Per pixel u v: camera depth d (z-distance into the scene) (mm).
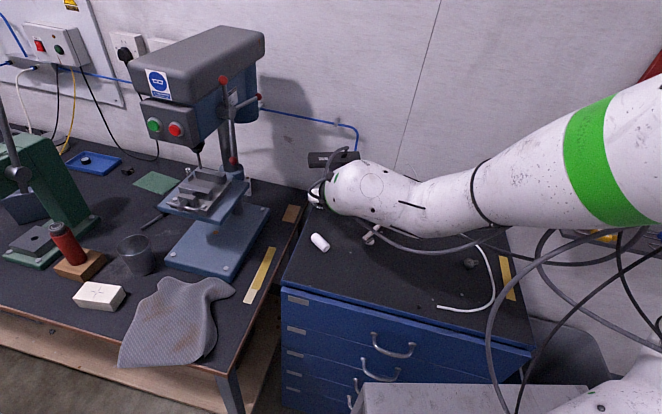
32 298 793
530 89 837
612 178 258
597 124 269
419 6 779
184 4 904
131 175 1190
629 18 704
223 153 885
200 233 963
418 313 757
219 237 958
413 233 584
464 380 861
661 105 228
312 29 868
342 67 913
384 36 838
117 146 1325
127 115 1208
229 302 839
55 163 845
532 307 1357
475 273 868
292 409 1409
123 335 748
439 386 610
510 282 404
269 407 1406
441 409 580
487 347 449
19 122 1371
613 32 725
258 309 842
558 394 621
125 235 973
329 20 844
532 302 1338
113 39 984
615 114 257
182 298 801
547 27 747
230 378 839
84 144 1309
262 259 956
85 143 1315
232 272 873
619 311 1257
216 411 1221
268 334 1470
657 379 406
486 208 405
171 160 1286
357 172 535
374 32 837
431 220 513
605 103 275
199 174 829
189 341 747
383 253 889
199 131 651
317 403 1240
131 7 944
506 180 358
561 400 613
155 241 967
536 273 1232
